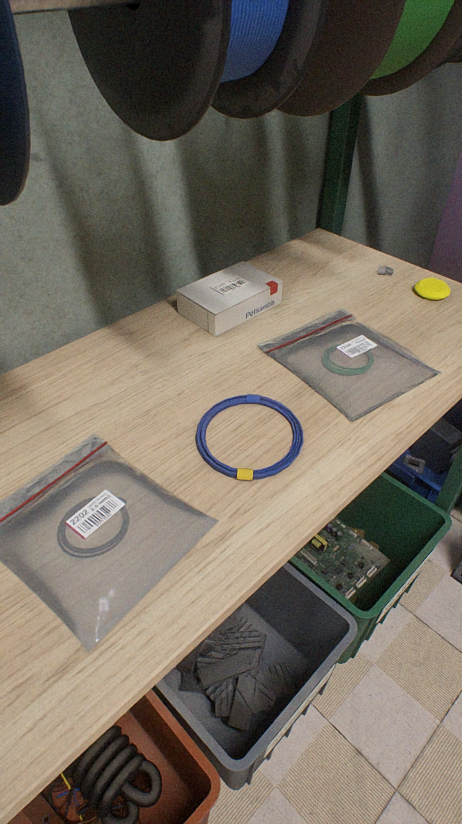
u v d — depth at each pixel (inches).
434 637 43.48
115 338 26.12
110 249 25.41
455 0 16.43
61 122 20.75
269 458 20.23
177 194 26.59
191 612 15.68
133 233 25.89
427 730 38.44
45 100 19.92
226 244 31.02
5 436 21.08
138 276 27.51
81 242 24.10
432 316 27.65
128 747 31.44
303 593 36.16
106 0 11.78
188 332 26.52
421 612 45.07
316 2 12.54
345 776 36.35
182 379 23.76
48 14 18.55
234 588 16.25
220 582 16.40
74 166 22.04
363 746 37.68
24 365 24.50
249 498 18.81
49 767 12.78
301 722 38.81
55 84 19.88
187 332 26.52
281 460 19.89
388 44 14.58
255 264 31.89
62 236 23.27
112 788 29.48
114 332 26.51
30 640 15.05
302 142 31.20
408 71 18.46
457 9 16.51
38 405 22.45
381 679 41.04
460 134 44.59
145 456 20.30
